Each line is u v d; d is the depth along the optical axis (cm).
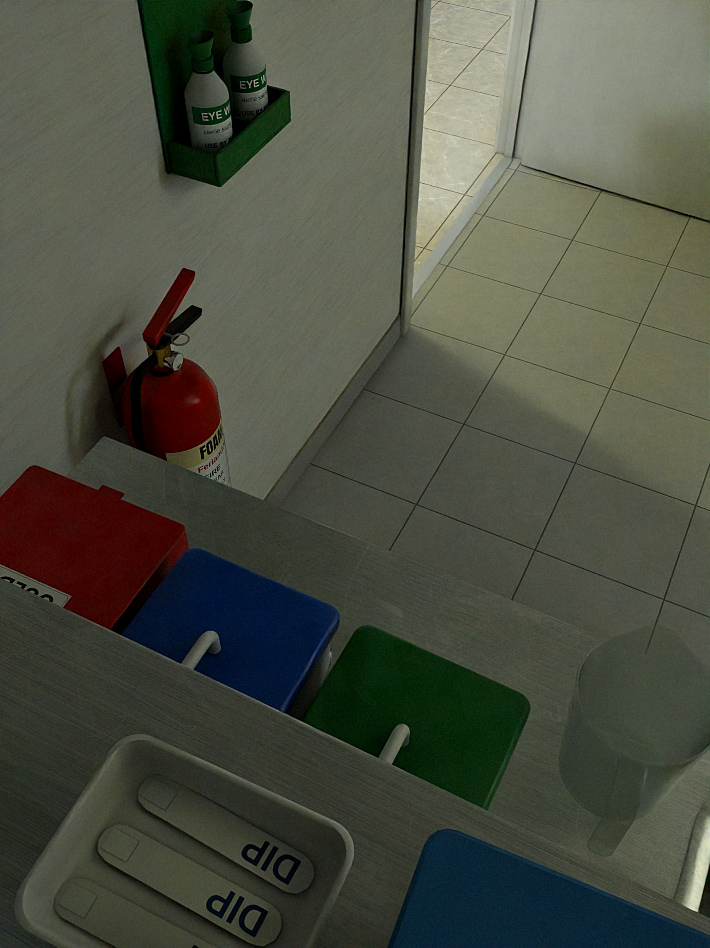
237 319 173.1
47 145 113.0
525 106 311.8
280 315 189.5
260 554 104.7
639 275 283.3
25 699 38.5
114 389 143.4
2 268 113.2
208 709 38.2
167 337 132.6
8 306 116.5
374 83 191.9
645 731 91.0
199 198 147.3
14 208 111.6
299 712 89.5
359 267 220.0
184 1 126.2
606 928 26.2
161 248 142.5
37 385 126.9
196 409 136.4
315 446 232.9
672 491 227.8
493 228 299.1
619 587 209.6
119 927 32.3
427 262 287.2
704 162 288.6
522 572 212.1
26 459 130.4
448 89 358.1
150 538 95.5
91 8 111.8
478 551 216.0
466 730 80.4
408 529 220.1
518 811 85.9
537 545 217.1
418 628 98.5
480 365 257.2
